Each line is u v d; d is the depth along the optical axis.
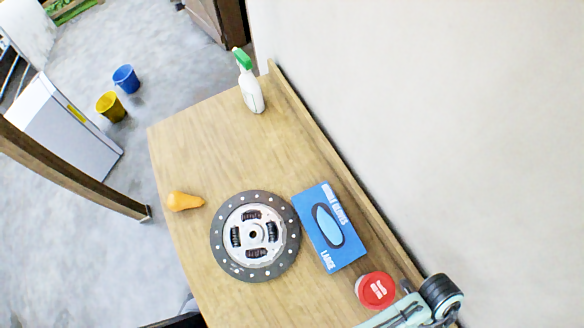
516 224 0.259
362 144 0.596
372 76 0.435
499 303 0.329
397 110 0.413
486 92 0.241
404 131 0.421
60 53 2.290
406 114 0.396
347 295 0.582
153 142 0.776
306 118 0.787
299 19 0.594
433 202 0.425
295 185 0.745
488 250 0.325
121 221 1.345
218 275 0.579
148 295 1.123
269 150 0.802
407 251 0.621
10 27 1.377
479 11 0.204
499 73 0.216
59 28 2.676
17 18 1.513
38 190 1.294
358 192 0.666
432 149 0.372
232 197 0.690
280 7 0.668
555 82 0.161
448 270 0.461
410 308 0.329
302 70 0.739
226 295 0.552
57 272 1.008
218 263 0.584
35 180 1.332
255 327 0.514
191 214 0.662
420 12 0.274
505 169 0.253
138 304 1.075
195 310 0.947
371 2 0.343
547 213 0.208
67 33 2.566
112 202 1.034
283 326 0.524
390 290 0.518
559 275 0.201
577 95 0.145
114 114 1.687
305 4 0.528
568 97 0.154
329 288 0.591
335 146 0.775
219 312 0.523
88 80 2.023
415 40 0.305
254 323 0.520
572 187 0.172
